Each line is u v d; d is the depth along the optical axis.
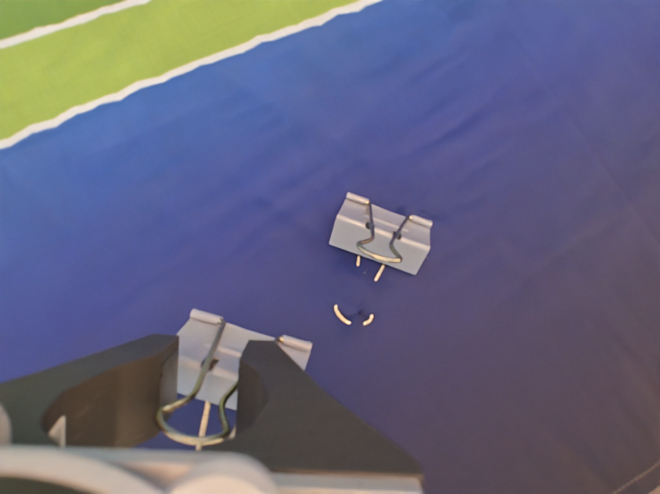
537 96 0.295
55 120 0.275
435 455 0.242
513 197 0.279
